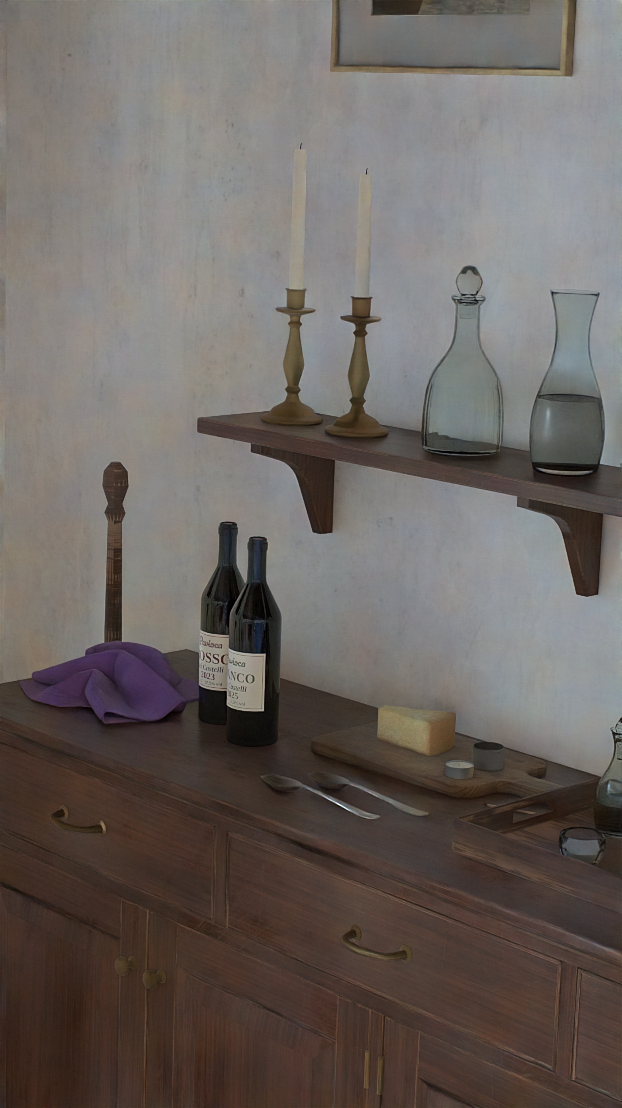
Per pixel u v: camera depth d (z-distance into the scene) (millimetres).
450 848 2781
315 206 3399
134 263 3735
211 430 3330
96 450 3870
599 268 3008
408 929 2737
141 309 3735
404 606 3357
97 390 3848
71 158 3828
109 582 3684
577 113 3006
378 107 3277
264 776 3010
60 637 4011
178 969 3088
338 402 3411
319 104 3367
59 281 3892
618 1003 2500
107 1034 3233
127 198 3729
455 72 3134
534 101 3058
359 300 3194
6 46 3925
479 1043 2666
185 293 3647
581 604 3100
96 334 3833
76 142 3812
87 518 3911
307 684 3537
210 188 3572
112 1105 3248
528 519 3154
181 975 3090
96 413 3858
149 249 3702
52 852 3275
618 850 2774
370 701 3435
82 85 3783
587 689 3109
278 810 2906
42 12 3840
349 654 3458
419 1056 2749
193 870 3035
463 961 2673
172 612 3767
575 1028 2549
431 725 3099
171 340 3687
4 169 3966
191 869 3038
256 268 3513
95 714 3328
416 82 3216
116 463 3647
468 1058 2686
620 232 2975
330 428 3226
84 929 3250
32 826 3305
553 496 2851
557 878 2638
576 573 3049
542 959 2577
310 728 3293
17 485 4055
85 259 3831
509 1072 2638
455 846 2756
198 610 3716
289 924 2900
